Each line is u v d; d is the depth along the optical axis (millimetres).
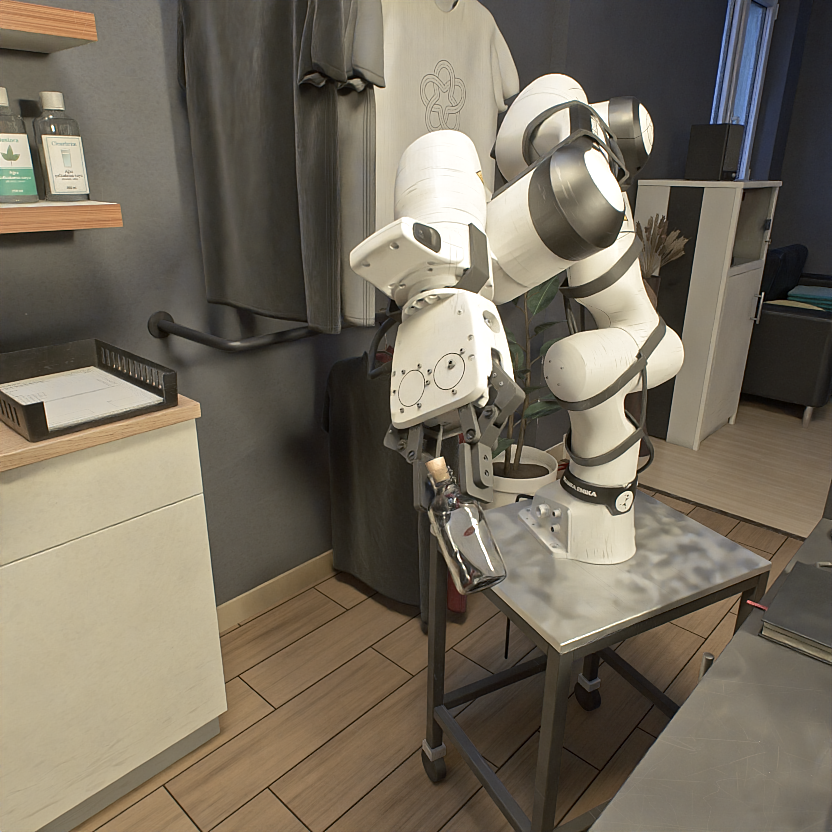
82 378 1321
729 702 644
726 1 3268
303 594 2059
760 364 3437
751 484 2809
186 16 1329
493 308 554
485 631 1905
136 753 1335
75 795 1256
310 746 1522
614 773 1463
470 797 1405
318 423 1980
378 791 1415
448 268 555
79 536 1139
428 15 1661
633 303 1032
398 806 1382
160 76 1410
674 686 1710
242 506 1848
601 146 665
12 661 1107
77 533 1135
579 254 615
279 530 1970
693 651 1835
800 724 619
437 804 1388
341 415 1869
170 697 1363
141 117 1402
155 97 1413
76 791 1256
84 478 1120
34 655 1132
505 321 2557
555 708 975
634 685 1457
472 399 506
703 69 3266
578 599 1033
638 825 523
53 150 1194
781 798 546
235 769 1462
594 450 1077
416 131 1720
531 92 826
